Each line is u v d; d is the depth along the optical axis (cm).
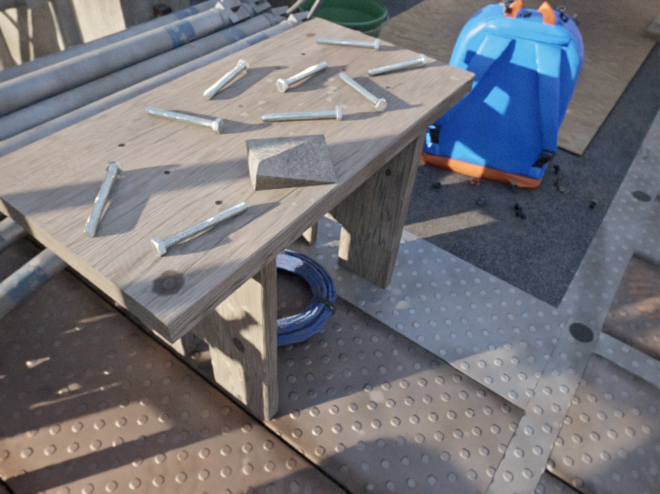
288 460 82.8
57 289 104.6
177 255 53.0
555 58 114.4
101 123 69.6
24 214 55.8
